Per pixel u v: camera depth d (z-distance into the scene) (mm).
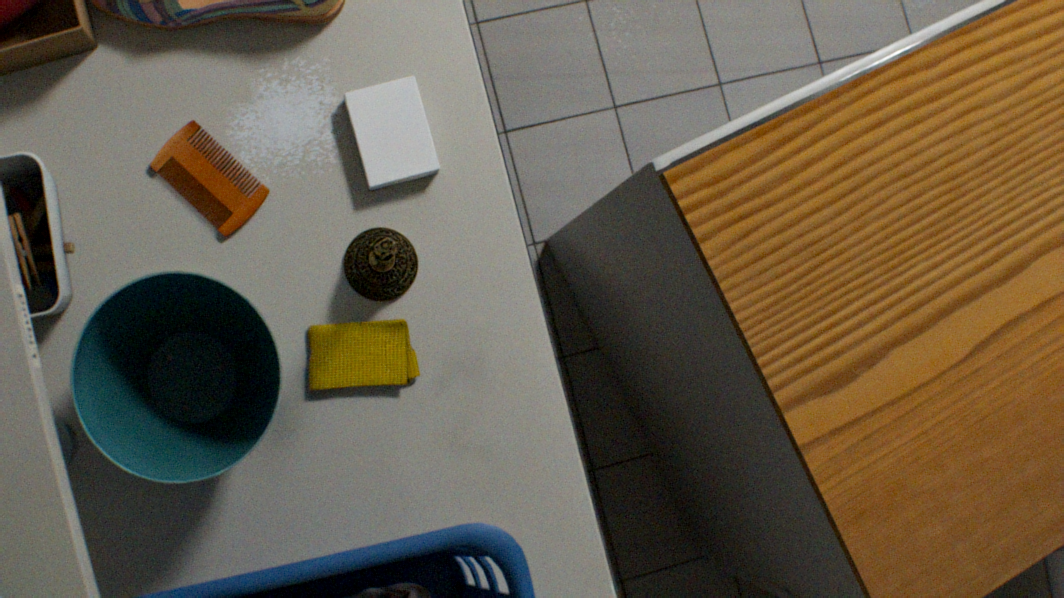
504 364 1164
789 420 1322
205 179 1128
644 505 2087
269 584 866
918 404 1346
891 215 1358
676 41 2156
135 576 1098
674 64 2152
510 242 1173
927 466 1342
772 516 1555
